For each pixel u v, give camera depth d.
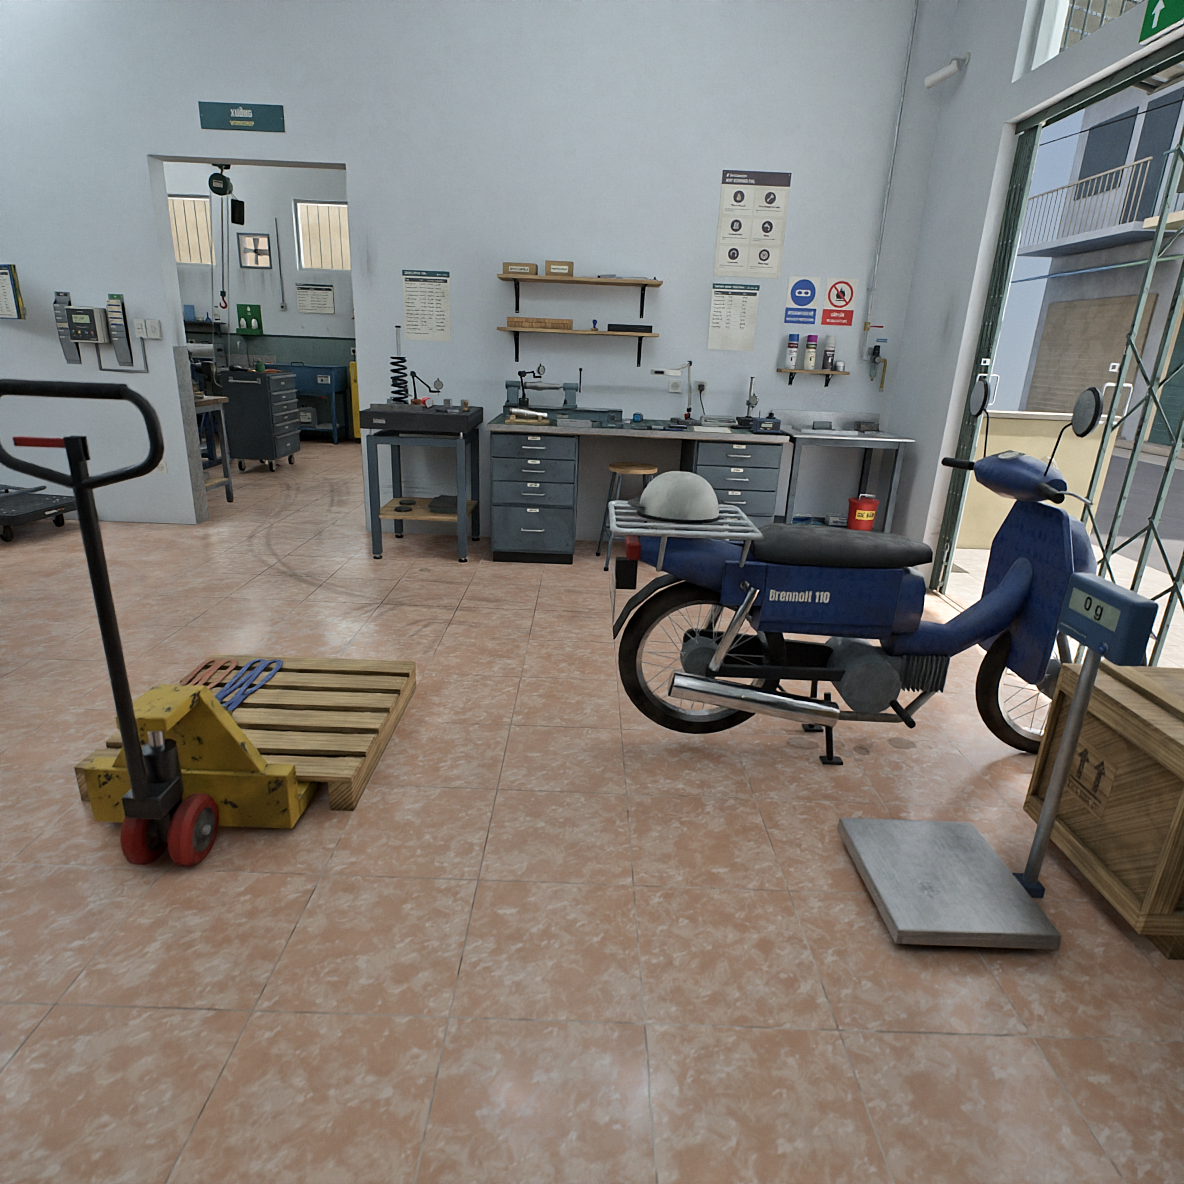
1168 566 2.597
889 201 4.448
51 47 4.206
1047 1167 1.249
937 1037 1.480
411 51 4.208
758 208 4.458
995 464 2.243
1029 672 2.308
